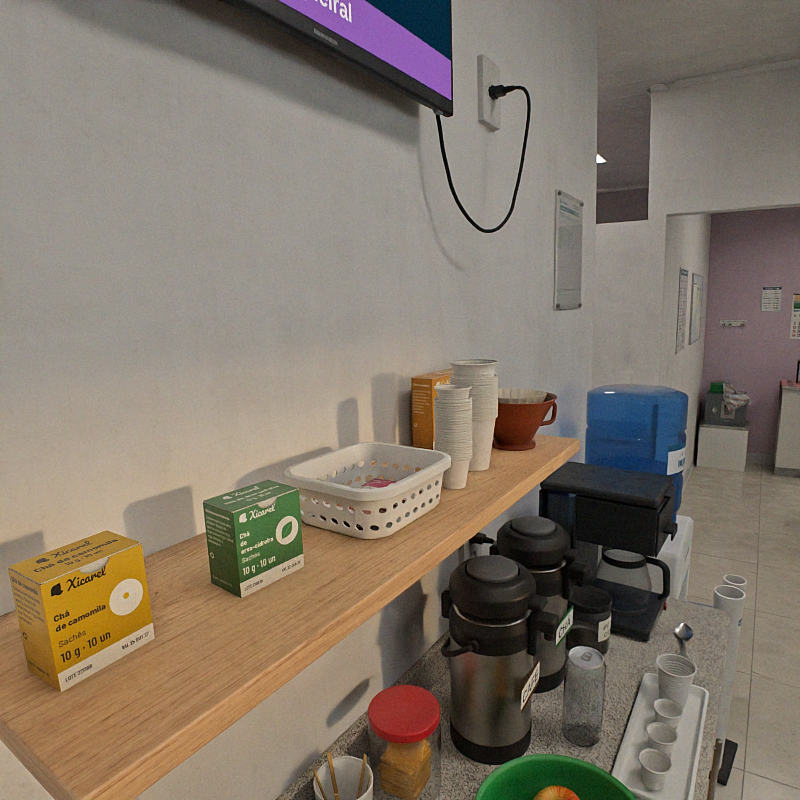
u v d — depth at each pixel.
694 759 0.824
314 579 0.488
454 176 0.998
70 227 0.459
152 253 0.524
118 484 0.514
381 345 0.851
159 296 0.535
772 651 2.452
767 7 2.058
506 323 1.244
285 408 0.690
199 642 0.396
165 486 0.557
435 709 0.794
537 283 1.388
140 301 0.518
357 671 0.864
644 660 1.097
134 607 0.386
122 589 0.377
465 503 0.666
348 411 0.796
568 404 1.688
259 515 0.467
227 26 0.570
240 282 0.616
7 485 0.433
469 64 1.014
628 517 1.129
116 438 0.509
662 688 0.956
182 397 0.566
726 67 2.643
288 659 0.382
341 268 0.758
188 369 0.569
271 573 0.483
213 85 0.563
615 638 1.176
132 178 0.500
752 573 3.180
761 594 2.945
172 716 0.321
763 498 4.372
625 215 5.644
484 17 1.050
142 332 0.523
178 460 0.567
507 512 1.338
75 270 0.465
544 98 1.343
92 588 0.358
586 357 1.818
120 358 0.506
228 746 0.650
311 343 0.721
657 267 3.058
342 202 0.749
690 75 2.751
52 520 0.465
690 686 0.943
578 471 1.293
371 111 0.784
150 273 0.525
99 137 0.471
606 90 2.969
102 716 0.321
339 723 0.834
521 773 0.772
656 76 2.771
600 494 1.157
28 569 0.347
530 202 1.311
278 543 0.486
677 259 3.444
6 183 0.414
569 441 0.944
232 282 0.607
